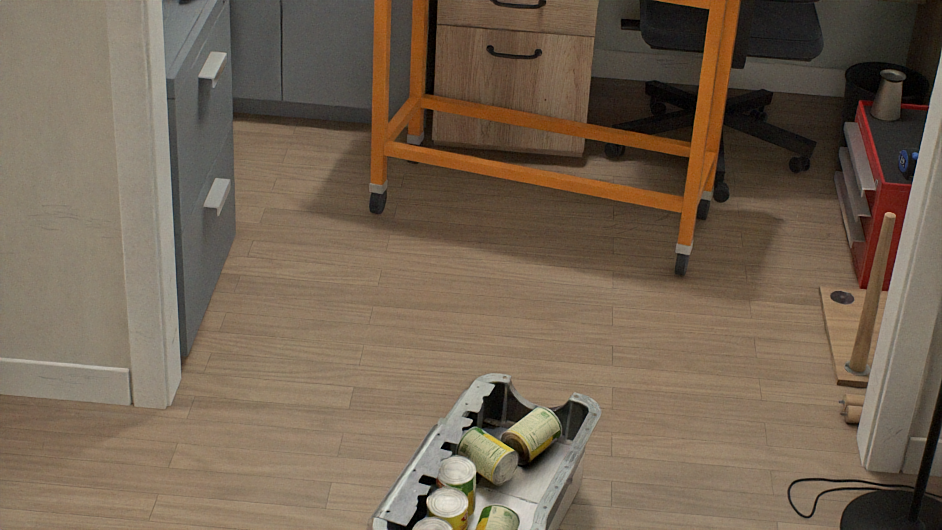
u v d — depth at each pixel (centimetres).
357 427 347.7
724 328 388.5
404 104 433.1
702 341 383.3
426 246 412.3
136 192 321.3
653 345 380.6
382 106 407.1
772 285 406.2
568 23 429.7
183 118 336.2
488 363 370.6
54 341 343.2
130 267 330.6
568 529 323.9
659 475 340.0
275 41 448.9
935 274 319.1
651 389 365.7
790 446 351.0
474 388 329.2
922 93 442.7
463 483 307.5
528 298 394.6
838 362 376.0
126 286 333.1
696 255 416.4
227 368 363.0
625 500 332.5
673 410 359.5
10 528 314.5
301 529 319.2
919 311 323.7
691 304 396.6
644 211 434.1
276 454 338.4
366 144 457.1
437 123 447.6
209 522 319.4
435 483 326.6
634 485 336.7
